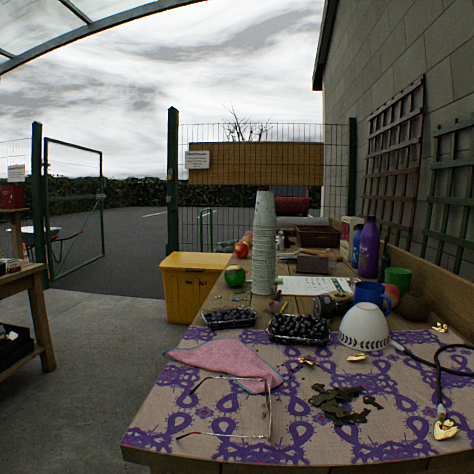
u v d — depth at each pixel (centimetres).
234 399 44.4
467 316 60.0
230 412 41.3
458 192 109.9
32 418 120.2
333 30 332.4
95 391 151.7
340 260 140.0
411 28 137.4
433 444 31.2
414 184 140.8
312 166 273.8
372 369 51.5
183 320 249.9
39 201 303.5
